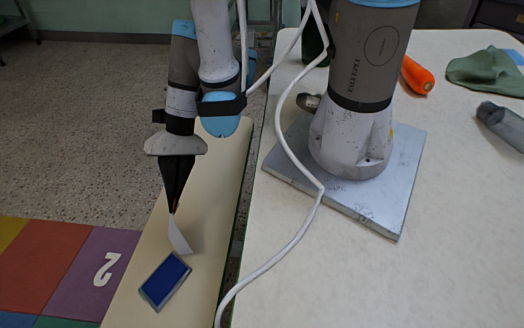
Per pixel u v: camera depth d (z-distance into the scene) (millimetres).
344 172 379
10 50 2527
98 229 1180
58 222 1214
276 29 1665
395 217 339
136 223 1204
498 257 315
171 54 482
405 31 294
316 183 354
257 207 374
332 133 372
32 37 2681
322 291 295
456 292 290
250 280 301
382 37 292
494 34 713
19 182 1402
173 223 569
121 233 1162
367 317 277
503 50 645
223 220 703
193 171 825
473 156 423
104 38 2569
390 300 287
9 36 2715
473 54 621
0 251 1132
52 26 2597
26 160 1512
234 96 394
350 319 276
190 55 472
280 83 593
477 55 608
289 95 559
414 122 485
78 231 1178
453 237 333
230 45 373
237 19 2154
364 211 347
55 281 1034
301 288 298
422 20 2105
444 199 371
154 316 554
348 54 318
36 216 1253
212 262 628
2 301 997
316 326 273
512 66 593
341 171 381
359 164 370
